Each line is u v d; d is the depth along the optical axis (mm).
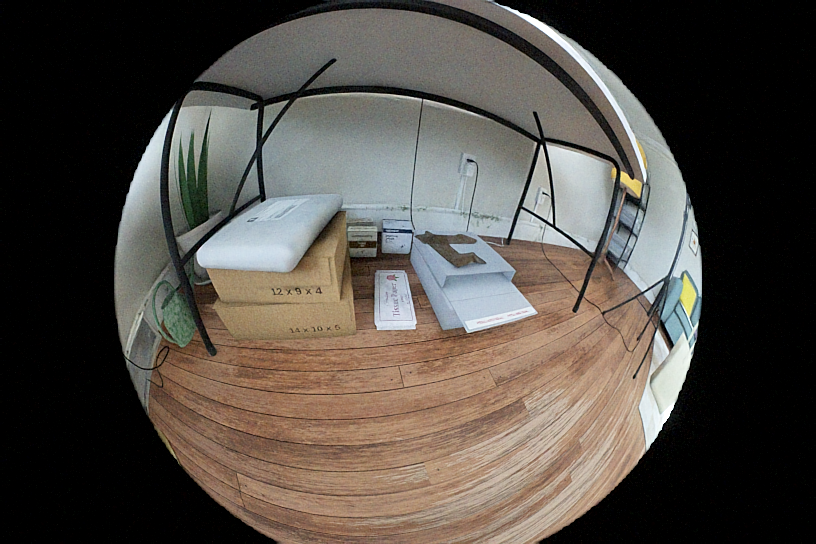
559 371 397
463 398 351
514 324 544
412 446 261
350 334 451
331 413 292
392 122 633
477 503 143
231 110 296
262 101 287
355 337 451
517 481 169
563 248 1307
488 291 525
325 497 137
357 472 202
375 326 488
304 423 259
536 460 202
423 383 376
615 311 666
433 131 691
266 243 221
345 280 418
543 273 851
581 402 298
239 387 263
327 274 314
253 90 193
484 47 113
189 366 219
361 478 192
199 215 384
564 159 837
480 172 863
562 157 827
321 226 330
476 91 366
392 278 633
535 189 977
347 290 394
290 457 188
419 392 358
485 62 173
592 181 975
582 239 1395
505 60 136
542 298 673
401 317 504
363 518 112
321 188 754
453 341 477
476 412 323
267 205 368
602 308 673
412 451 252
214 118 259
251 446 168
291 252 228
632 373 308
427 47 157
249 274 273
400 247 778
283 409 267
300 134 560
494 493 157
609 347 452
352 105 538
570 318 588
